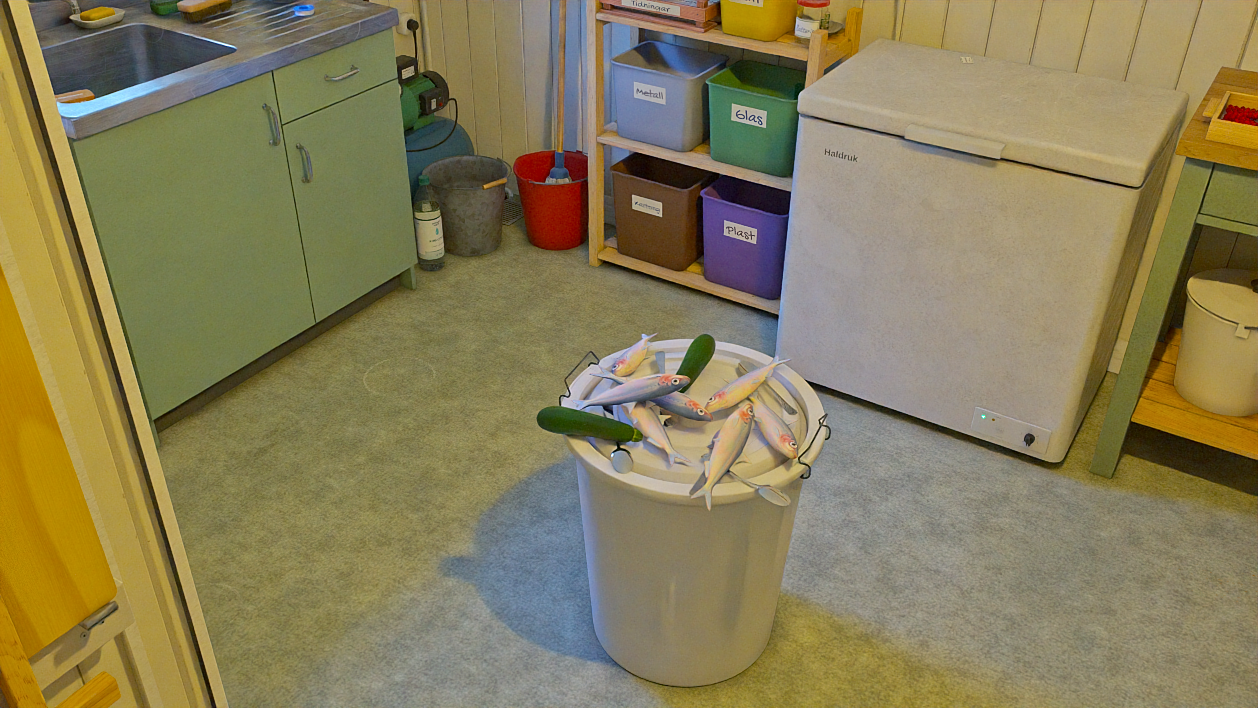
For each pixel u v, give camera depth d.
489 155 4.142
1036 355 2.668
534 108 3.919
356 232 3.216
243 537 2.586
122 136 2.480
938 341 2.794
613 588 2.143
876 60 2.876
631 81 3.307
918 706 2.202
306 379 3.127
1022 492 2.751
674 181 3.672
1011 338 2.682
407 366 3.188
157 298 2.692
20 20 1.045
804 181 2.787
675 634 2.135
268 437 2.903
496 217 3.708
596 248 3.656
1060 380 2.665
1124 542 2.606
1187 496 2.747
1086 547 2.590
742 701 2.206
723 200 3.325
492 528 2.619
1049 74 2.795
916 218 2.669
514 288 3.570
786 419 2.031
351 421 2.965
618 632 2.212
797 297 2.963
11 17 1.067
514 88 3.927
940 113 2.565
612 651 2.272
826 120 2.699
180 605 1.466
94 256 1.185
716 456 1.919
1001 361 2.725
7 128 1.077
